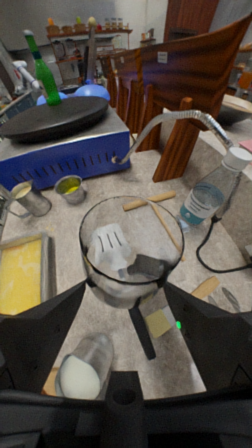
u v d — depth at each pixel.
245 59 2.141
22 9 2.050
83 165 0.370
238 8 2.045
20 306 0.220
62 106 0.376
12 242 0.275
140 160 0.481
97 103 0.359
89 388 0.115
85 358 0.130
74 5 2.131
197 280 0.247
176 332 0.201
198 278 0.249
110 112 0.410
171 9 2.181
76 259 0.284
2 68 2.352
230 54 0.115
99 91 0.650
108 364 0.152
